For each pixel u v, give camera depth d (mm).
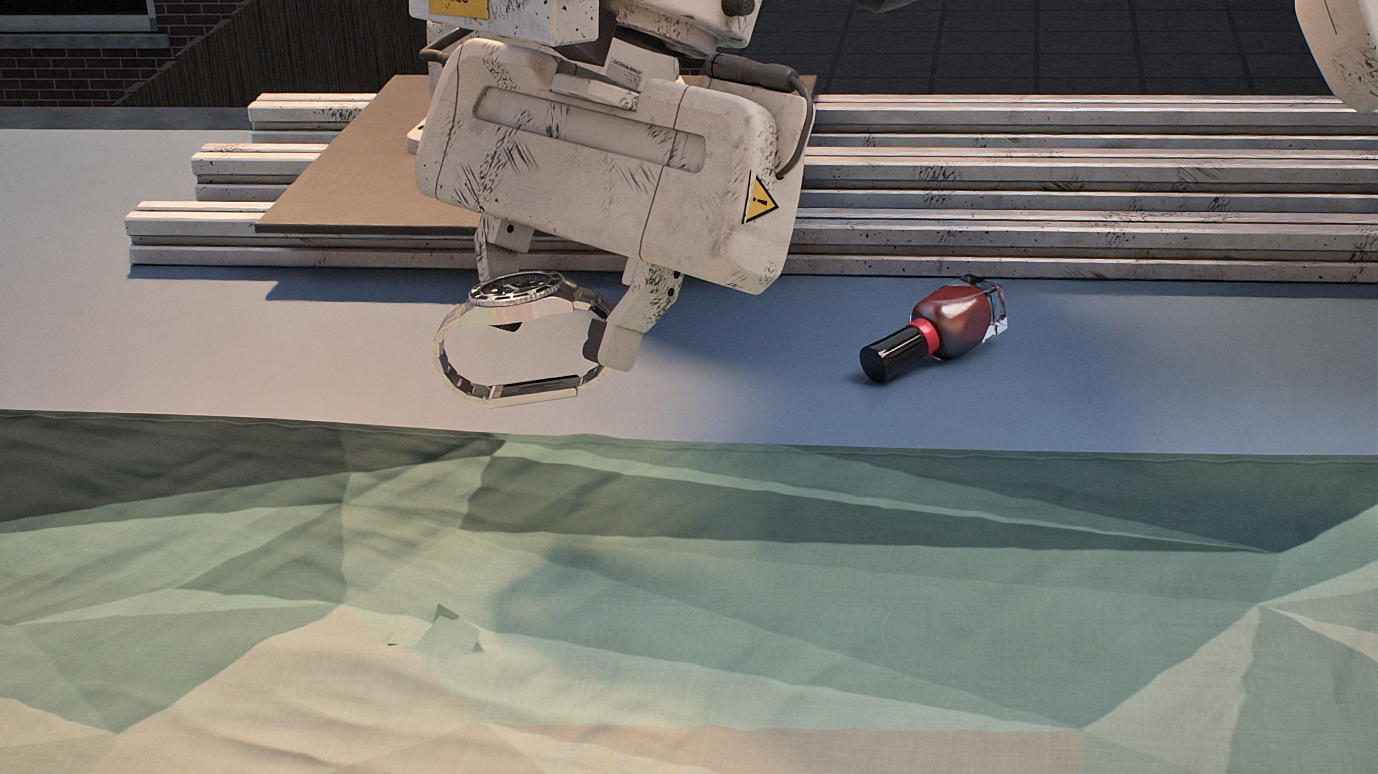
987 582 876
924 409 1030
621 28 901
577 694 813
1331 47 949
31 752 793
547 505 955
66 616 884
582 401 1056
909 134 1378
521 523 940
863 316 1138
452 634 841
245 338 1148
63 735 803
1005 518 925
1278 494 934
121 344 1148
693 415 1036
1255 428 996
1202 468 959
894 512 934
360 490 976
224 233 1238
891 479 963
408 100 1413
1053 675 810
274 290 1210
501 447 1011
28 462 1019
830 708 796
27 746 797
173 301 1202
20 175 1421
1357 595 853
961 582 877
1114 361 1071
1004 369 1068
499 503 959
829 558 900
